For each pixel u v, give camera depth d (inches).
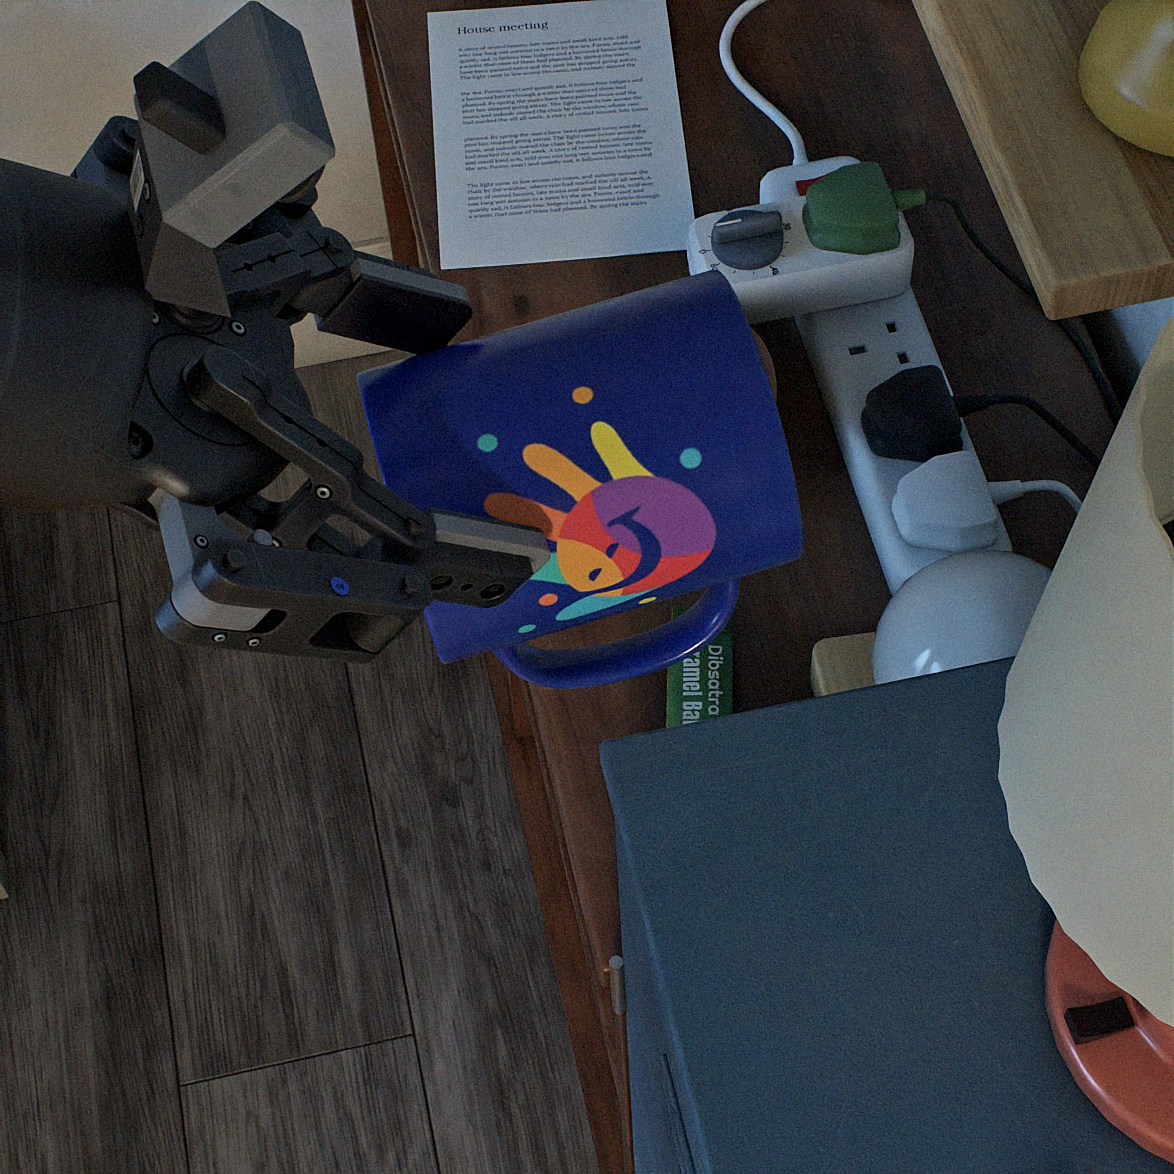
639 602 24.22
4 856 79.55
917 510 45.95
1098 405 49.81
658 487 23.12
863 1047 31.96
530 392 23.21
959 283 51.85
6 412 19.07
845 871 33.45
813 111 54.96
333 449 21.14
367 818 79.80
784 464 23.22
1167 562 21.42
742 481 23.22
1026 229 34.52
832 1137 31.28
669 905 33.26
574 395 23.15
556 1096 74.00
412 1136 73.46
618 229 53.06
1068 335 50.90
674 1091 35.36
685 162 54.13
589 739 45.73
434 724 81.76
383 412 23.31
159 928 77.86
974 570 41.44
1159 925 24.17
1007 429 49.55
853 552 47.95
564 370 23.30
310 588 20.23
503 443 23.03
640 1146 46.16
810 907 33.16
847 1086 31.66
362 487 21.40
